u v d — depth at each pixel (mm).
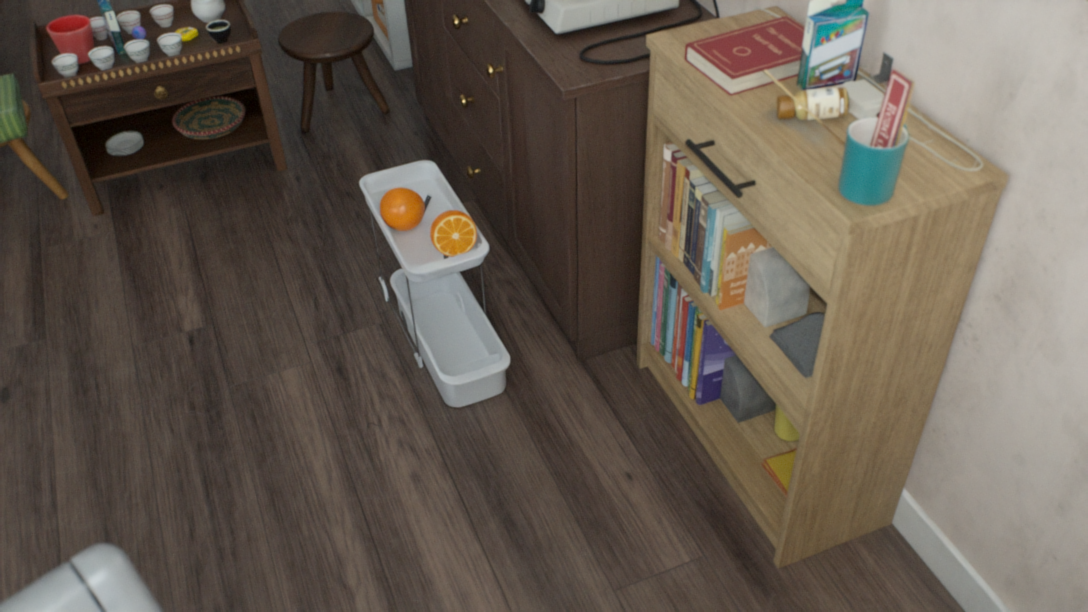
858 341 1550
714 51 1669
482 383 2220
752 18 1822
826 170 1458
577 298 2218
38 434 2226
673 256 2022
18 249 2730
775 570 1910
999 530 1697
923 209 1406
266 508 2056
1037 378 1513
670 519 2005
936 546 1859
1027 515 1620
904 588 1873
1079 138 1319
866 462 1792
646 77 1904
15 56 3569
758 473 1985
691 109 1723
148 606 978
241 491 2090
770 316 1842
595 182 2028
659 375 2270
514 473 2103
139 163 2823
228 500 2074
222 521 2035
